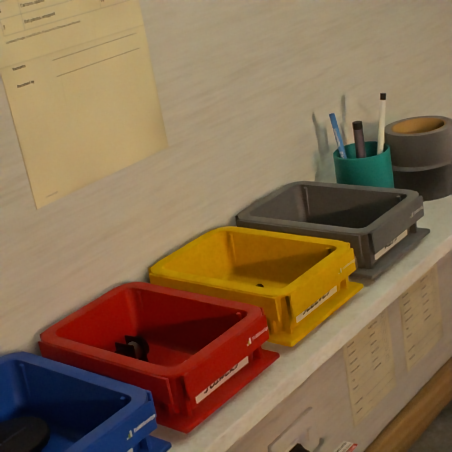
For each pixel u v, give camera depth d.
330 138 1.353
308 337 0.968
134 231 1.049
